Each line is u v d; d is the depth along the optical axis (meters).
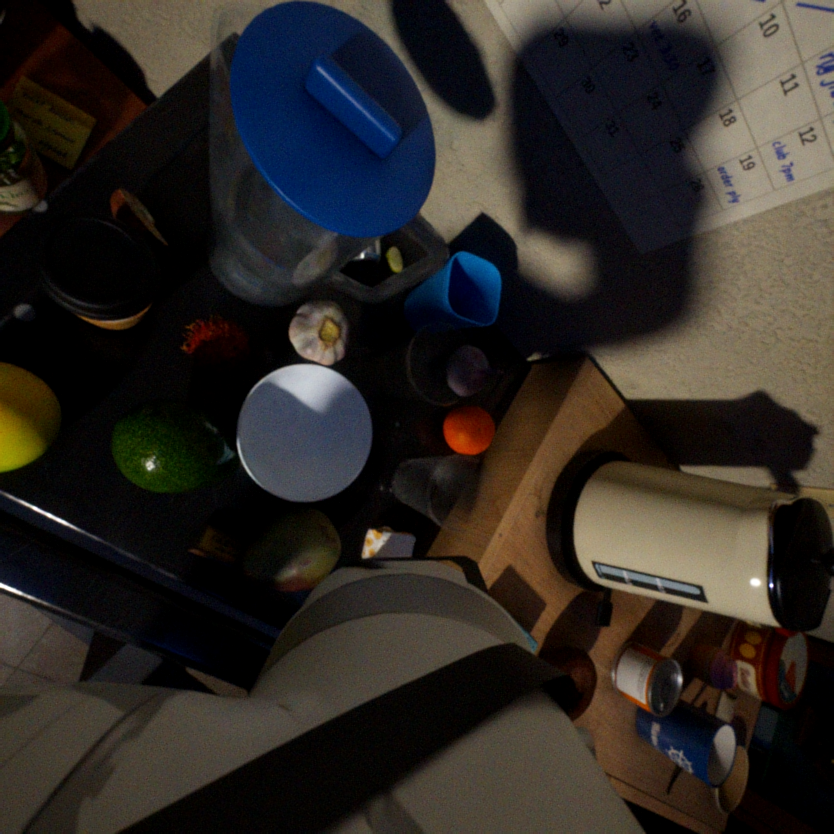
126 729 0.053
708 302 0.416
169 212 0.369
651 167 0.340
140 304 0.275
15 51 0.513
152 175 0.363
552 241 0.453
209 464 0.311
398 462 0.486
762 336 0.415
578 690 0.507
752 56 0.260
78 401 0.340
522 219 0.450
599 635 0.576
